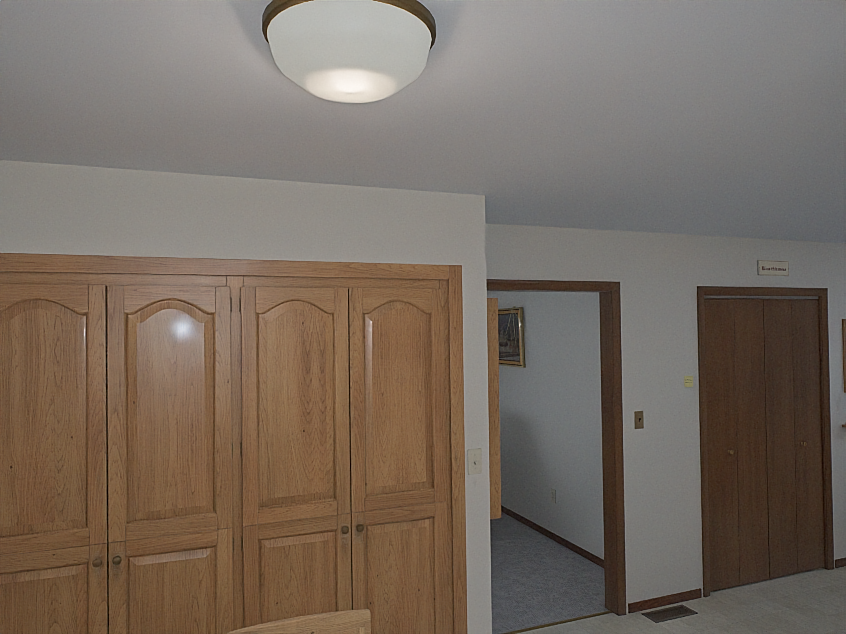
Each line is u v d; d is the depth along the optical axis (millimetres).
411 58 1220
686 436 4171
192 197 2423
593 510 4838
